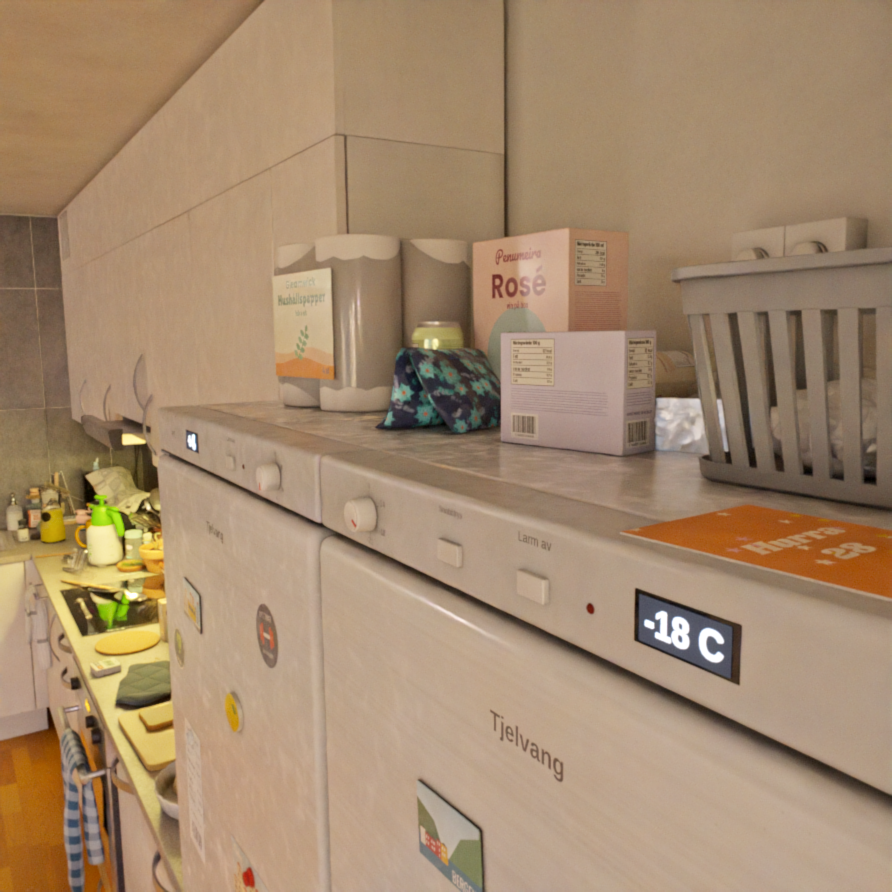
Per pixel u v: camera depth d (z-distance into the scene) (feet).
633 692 1.271
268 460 2.630
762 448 1.652
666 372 3.286
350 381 3.483
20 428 13.668
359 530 1.983
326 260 3.458
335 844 2.347
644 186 3.995
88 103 7.159
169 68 6.260
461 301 3.731
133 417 9.491
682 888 1.187
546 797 1.454
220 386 6.436
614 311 3.164
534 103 4.653
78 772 7.146
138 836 6.306
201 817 3.746
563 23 4.393
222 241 6.092
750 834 1.074
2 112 7.405
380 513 1.972
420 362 2.742
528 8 4.630
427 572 1.802
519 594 1.488
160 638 8.571
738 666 1.091
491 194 4.855
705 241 3.709
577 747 1.368
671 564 1.186
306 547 2.355
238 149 5.640
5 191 11.331
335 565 2.182
